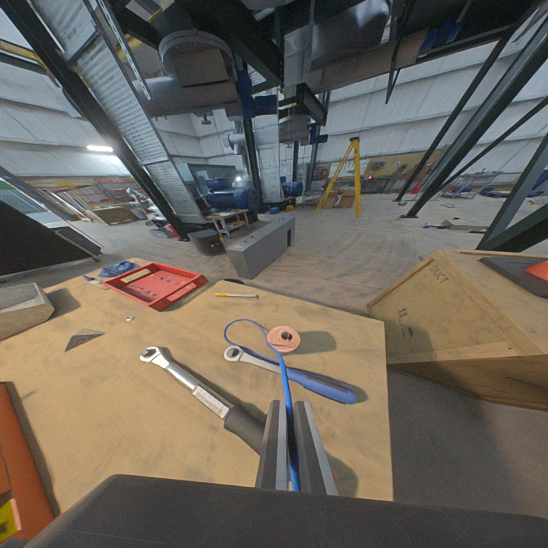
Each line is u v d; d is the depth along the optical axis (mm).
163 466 192
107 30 5034
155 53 5867
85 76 1358
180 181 1942
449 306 525
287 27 2346
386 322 882
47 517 164
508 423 613
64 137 5672
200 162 10312
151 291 510
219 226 3016
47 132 5356
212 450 201
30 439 222
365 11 2259
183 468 190
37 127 5173
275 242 1788
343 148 7314
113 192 7338
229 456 196
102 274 616
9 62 4269
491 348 360
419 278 736
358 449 194
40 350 350
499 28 2566
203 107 1933
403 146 6517
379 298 1053
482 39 2833
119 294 523
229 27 1511
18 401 265
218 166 8757
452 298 525
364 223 3239
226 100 1859
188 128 8937
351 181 7639
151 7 4186
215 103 1891
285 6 2191
